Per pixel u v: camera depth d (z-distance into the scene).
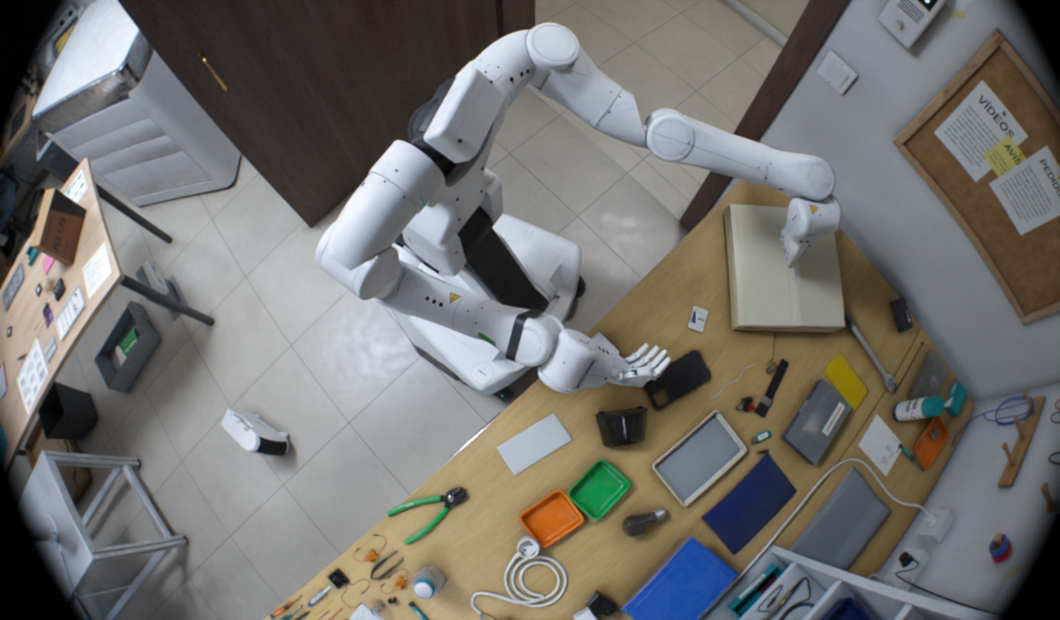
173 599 1.574
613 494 1.086
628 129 0.866
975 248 0.886
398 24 1.509
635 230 2.057
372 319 1.949
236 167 2.090
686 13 2.403
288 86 1.361
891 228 1.125
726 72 2.295
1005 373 0.970
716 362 1.168
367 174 2.074
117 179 1.763
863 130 0.999
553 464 1.106
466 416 1.861
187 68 0.996
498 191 1.101
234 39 1.057
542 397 1.144
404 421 1.851
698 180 2.124
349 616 0.992
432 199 0.778
